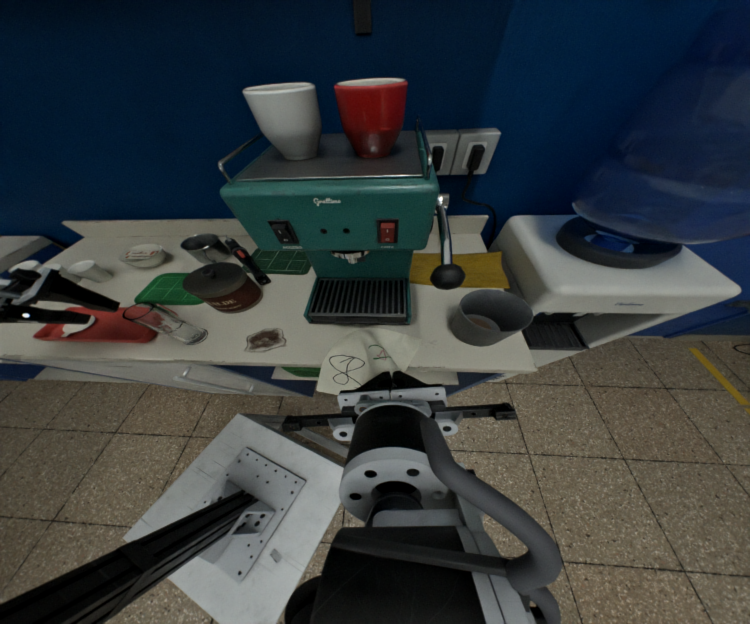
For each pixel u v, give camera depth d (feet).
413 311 1.508
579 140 1.439
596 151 1.492
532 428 3.471
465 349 1.311
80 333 1.492
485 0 0.980
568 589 2.464
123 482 3.244
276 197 0.656
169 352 1.380
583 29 1.040
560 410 3.617
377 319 1.331
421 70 1.182
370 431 0.416
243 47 1.134
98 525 2.958
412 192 0.626
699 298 1.258
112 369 2.023
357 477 0.347
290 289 1.692
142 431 3.672
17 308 0.926
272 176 0.667
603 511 2.847
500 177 1.673
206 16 1.050
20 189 1.931
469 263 1.754
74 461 3.438
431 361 1.272
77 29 1.102
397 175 0.636
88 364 1.843
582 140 1.438
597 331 1.979
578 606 2.389
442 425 0.498
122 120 1.441
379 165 0.689
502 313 1.326
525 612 0.172
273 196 0.653
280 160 0.757
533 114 1.329
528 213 1.943
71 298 0.837
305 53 1.144
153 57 1.179
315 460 2.098
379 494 0.378
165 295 1.693
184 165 1.687
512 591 0.184
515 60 1.137
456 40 1.085
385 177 0.642
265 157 0.784
